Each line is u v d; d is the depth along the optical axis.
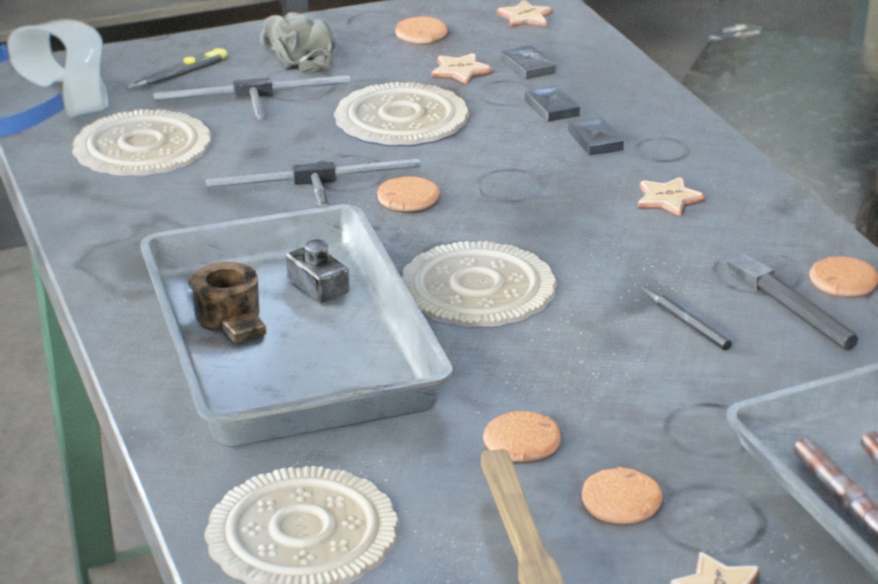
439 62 2.089
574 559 1.346
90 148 1.907
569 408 1.511
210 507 1.400
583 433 1.481
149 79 2.047
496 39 2.159
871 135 3.163
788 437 1.472
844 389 1.498
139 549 2.478
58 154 1.908
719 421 1.495
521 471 1.438
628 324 1.622
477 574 1.332
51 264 1.715
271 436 1.468
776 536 1.368
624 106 2.002
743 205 1.808
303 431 1.476
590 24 2.196
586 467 1.442
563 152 1.908
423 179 1.835
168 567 1.350
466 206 1.809
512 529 1.317
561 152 1.908
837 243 1.743
